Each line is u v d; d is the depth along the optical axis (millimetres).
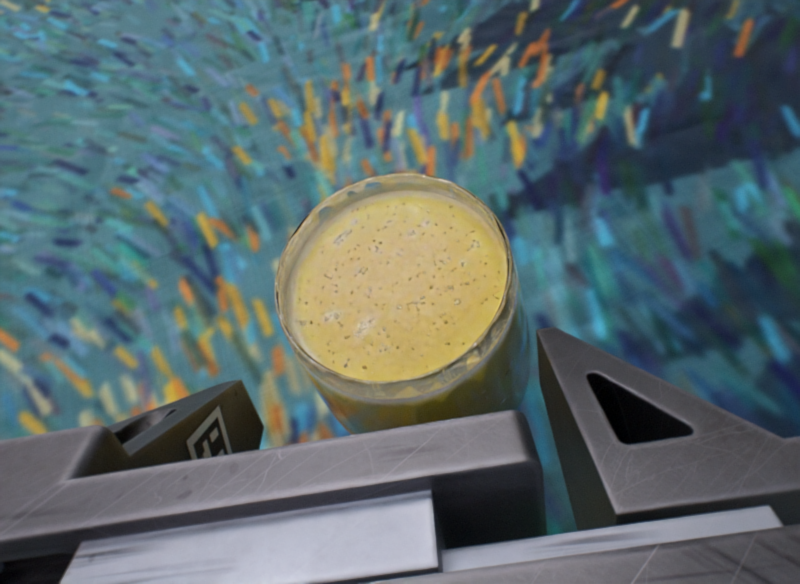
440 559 51
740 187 252
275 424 234
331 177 298
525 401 220
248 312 264
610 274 241
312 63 350
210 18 396
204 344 259
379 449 57
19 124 372
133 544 55
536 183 273
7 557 57
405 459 55
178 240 295
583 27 323
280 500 54
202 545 53
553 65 311
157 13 411
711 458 75
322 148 310
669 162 265
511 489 54
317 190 295
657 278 236
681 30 308
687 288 232
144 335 268
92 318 279
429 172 288
